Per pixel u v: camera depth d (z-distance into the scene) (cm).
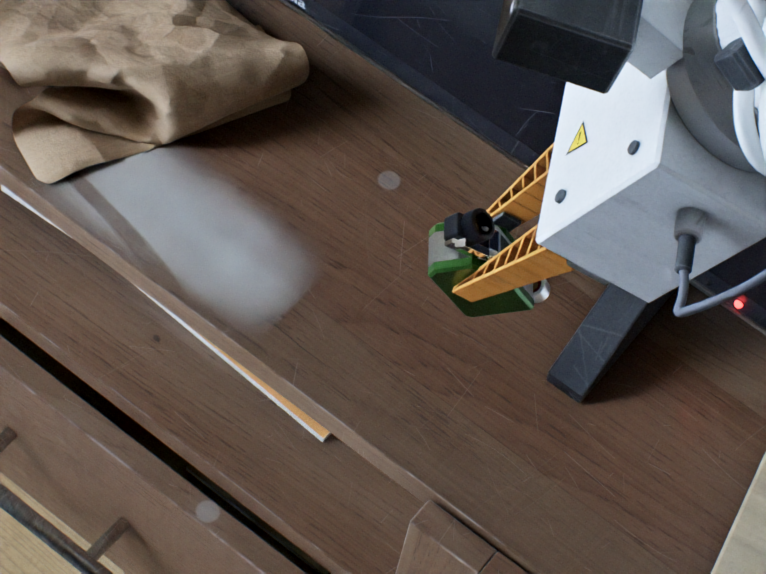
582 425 109.4
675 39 75.3
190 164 115.7
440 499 105.9
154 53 113.8
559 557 104.7
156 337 129.2
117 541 135.4
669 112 76.3
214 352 129.1
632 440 109.3
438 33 109.4
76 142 114.6
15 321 129.4
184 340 129.3
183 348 129.0
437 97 113.4
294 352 109.5
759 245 103.8
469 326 112.0
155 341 129.0
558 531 105.6
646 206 77.2
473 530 105.8
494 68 108.3
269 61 115.3
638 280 81.6
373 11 111.8
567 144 82.3
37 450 134.0
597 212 78.2
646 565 105.2
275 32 122.1
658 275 81.0
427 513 105.6
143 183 114.5
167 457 142.3
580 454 108.4
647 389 111.3
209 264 111.9
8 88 117.0
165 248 112.2
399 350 110.5
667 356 112.7
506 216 91.0
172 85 112.7
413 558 107.6
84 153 114.3
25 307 129.1
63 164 113.7
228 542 124.0
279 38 121.8
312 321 110.8
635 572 104.9
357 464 126.0
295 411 126.9
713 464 109.1
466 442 107.8
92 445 127.3
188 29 116.0
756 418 111.2
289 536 123.9
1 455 139.0
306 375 108.8
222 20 117.9
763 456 109.9
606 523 106.2
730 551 105.3
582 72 74.1
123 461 126.2
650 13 74.4
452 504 105.6
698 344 113.4
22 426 132.9
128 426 143.3
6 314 129.6
